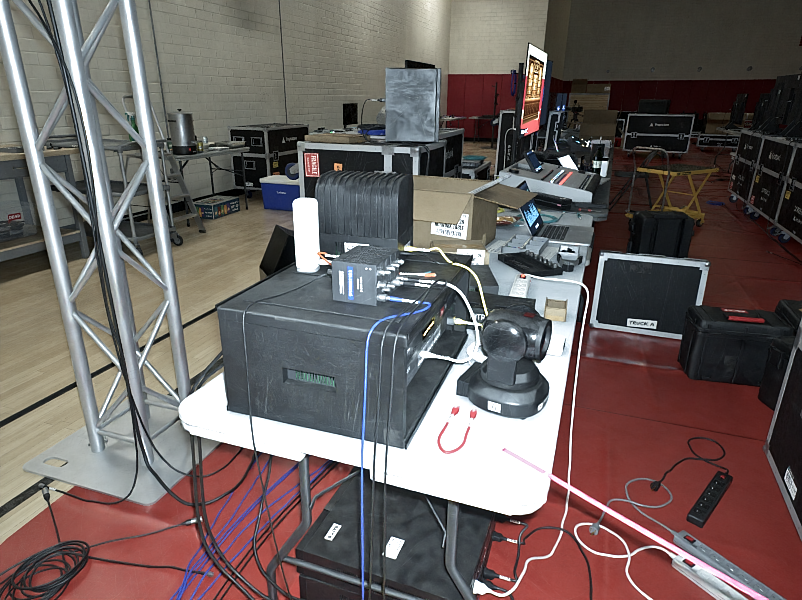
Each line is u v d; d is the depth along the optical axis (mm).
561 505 1928
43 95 4847
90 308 3616
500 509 915
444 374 1242
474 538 1548
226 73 7075
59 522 1834
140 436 1954
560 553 1728
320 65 9322
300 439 1034
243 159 6524
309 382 1038
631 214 5989
